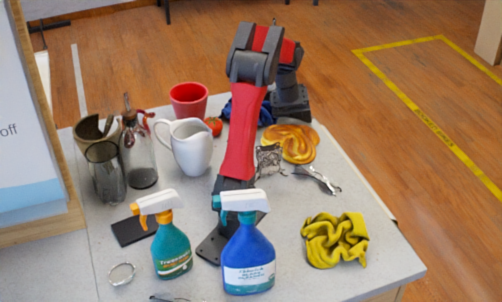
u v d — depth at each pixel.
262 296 1.008
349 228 1.095
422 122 2.884
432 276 2.060
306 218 1.140
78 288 1.020
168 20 3.850
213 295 1.011
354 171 1.290
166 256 0.989
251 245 0.918
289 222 1.161
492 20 3.264
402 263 1.062
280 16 3.960
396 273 1.042
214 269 1.062
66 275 1.046
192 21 3.914
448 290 2.000
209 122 1.381
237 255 0.931
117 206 1.205
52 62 3.483
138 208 0.900
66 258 1.081
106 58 3.500
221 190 1.059
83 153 1.198
